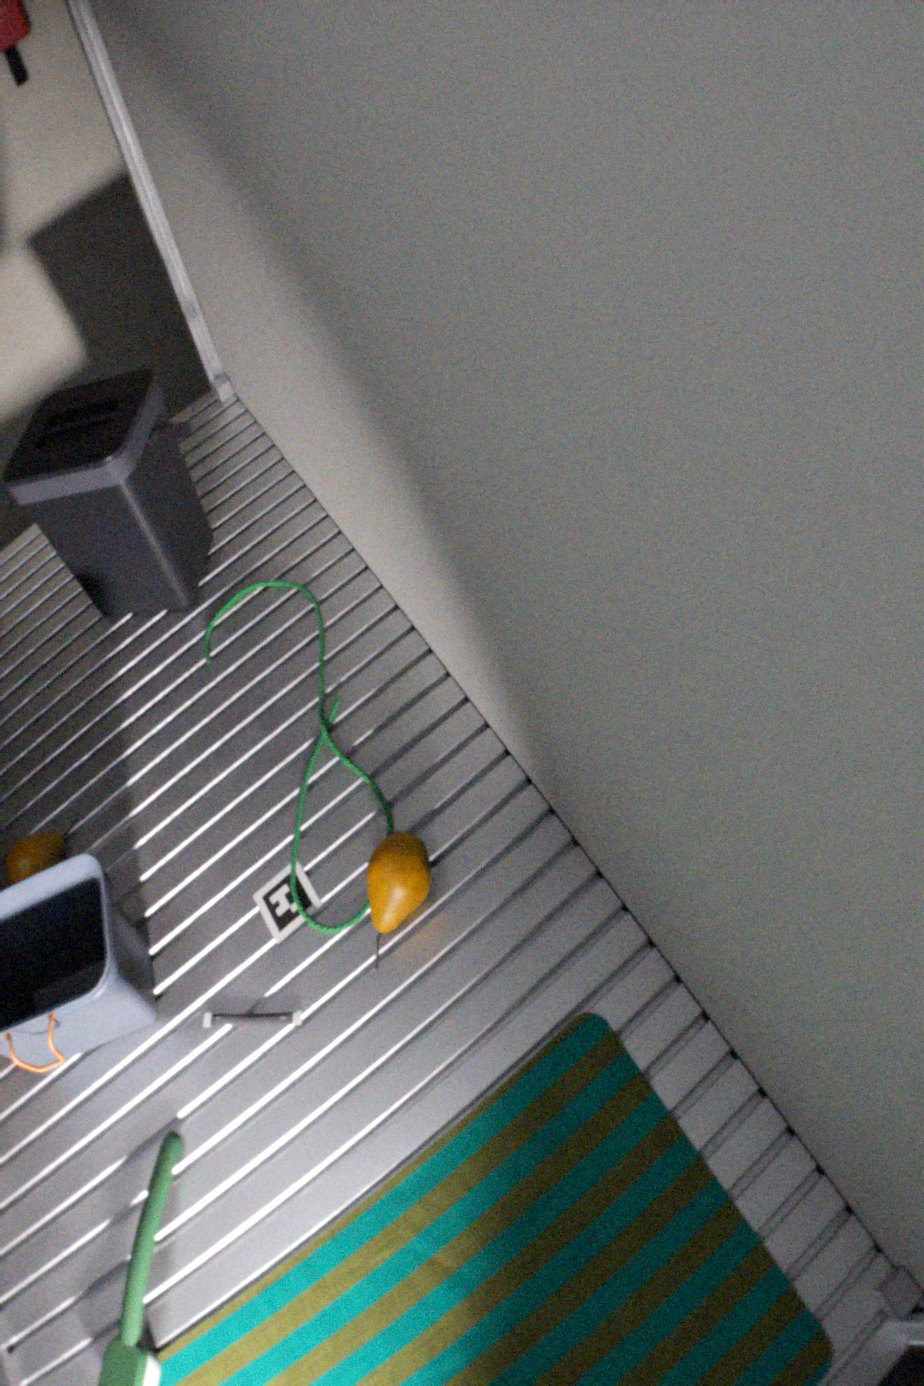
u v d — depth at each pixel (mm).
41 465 879
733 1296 552
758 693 370
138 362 1660
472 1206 633
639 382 334
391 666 943
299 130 507
